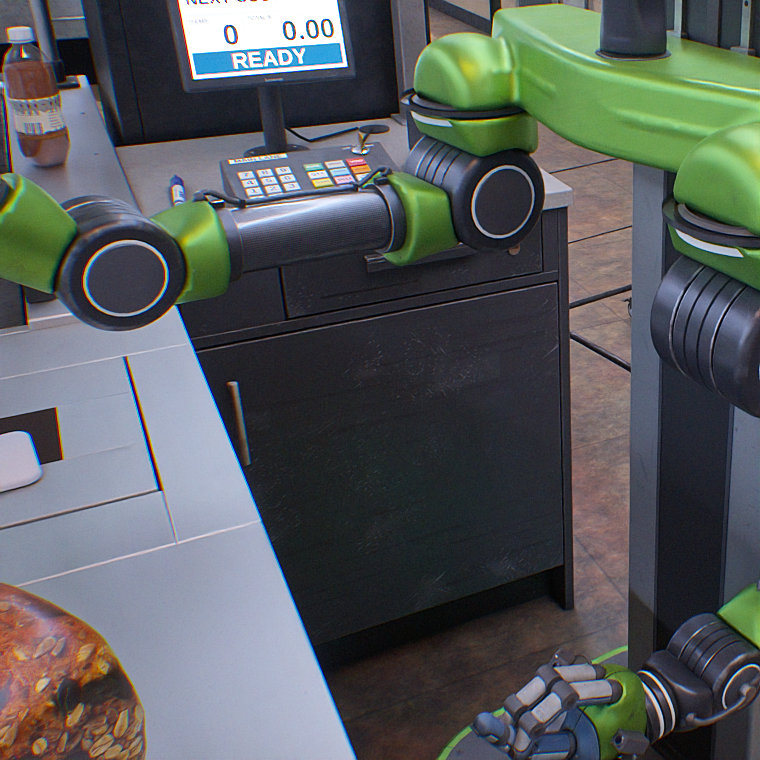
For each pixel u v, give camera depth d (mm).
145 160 1829
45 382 1120
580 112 968
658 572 1360
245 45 1723
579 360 3080
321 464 1721
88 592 825
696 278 852
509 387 1844
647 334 1246
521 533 1980
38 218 869
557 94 1000
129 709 642
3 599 629
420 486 1830
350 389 1696
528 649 2010
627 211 4251
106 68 1960
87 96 2170
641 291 1234
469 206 1120
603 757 916
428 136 1178
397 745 1796
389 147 1934
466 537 1920
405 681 1929
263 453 1663
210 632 789
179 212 984
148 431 1040
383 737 1811
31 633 611
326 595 1819
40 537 886
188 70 1689
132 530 897
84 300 904
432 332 1730
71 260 888
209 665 758
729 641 996
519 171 1147
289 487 1708
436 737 1814
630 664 1481
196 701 728
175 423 1054
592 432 2722
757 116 855
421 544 1877
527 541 1994
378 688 1912
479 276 1730
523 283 1780
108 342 1209
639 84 916
